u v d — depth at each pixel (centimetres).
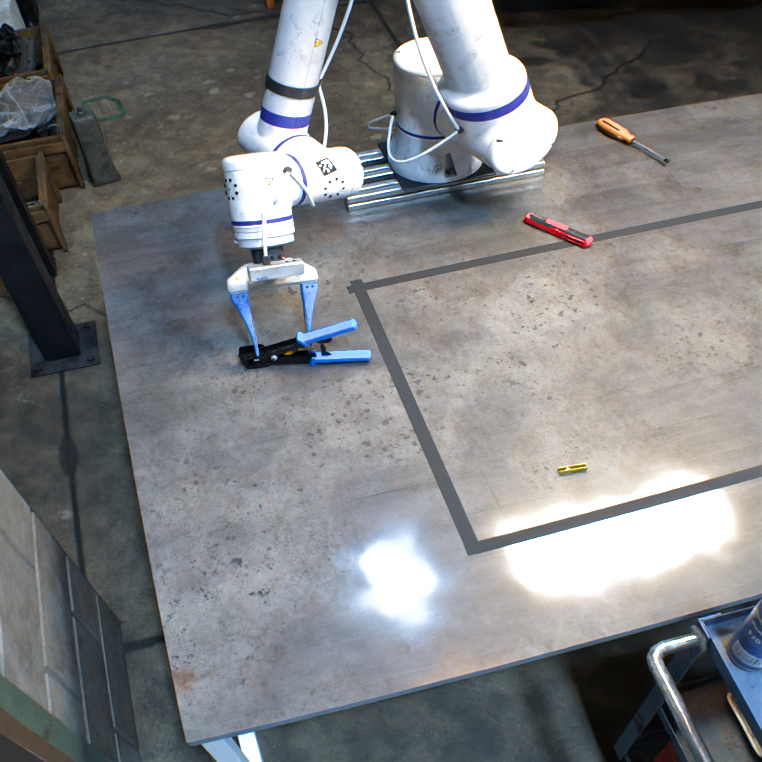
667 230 192.9
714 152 210.1
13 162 307.4
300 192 158.2
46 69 340.5
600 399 164.1
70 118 309.0
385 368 171.1
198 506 153.1
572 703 200.3
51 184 316.8
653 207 197.9
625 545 144.8
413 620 138.2
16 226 230.6
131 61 387.3
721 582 139.7
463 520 149.2
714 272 184.0
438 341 174.9
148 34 402.2
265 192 154.1
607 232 193.1
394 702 202.4
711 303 178.4
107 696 183.7
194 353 175.7
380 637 136.6
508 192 203.2
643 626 135.8
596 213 197.3
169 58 387.1
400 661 134.0
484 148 173.2
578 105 349.7
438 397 166.1
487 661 133.4
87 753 156.1
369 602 140.4
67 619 172.2
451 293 183.2
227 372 172.2
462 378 168.7
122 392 170.2
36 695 140.7
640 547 144.4
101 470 247.3
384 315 180.0
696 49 374.5
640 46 377.3
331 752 195.6
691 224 193.8
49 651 154.7
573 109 348.1
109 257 195.1
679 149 211.3
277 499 153.4
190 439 162.4
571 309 178.9
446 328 177.0
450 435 160.4
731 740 146.3
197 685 132.8
